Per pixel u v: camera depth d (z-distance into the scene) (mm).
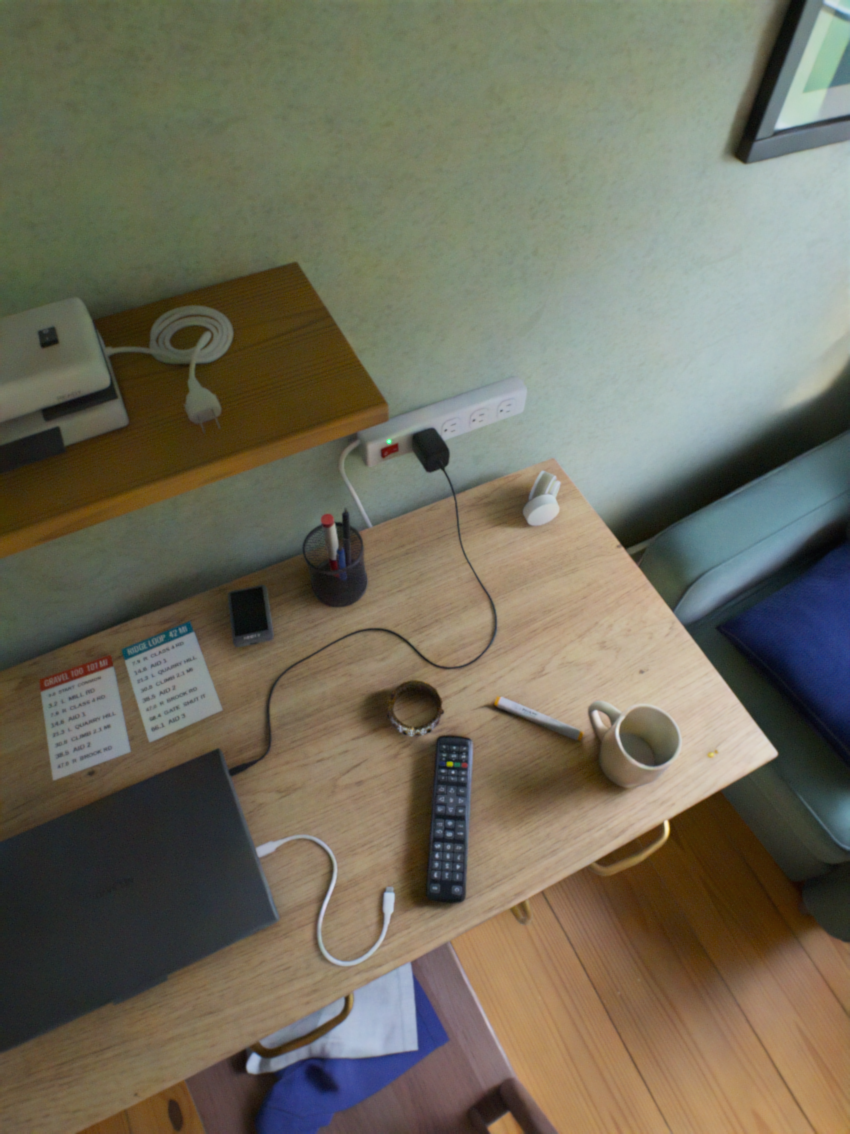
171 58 500
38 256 570
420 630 955
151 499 539
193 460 542
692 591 1232
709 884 1462
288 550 1072
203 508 910
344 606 972
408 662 929
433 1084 910
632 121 728
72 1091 668
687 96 731
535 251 816
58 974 707
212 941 728
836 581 1245
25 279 580
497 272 816
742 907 1437
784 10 694
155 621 960
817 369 1401
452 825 796
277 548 1055
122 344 616
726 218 916
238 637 927
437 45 578
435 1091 905
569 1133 1227
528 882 781
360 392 583
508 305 867
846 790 1148
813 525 1299
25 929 730
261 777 845
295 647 940
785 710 1234
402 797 833
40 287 591
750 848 1502
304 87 559
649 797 833
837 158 916
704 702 900
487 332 889
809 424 1612
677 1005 1340
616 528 1578
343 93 577
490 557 1021
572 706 897
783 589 1275
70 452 546
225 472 553
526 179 729
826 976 1363
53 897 748
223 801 808
